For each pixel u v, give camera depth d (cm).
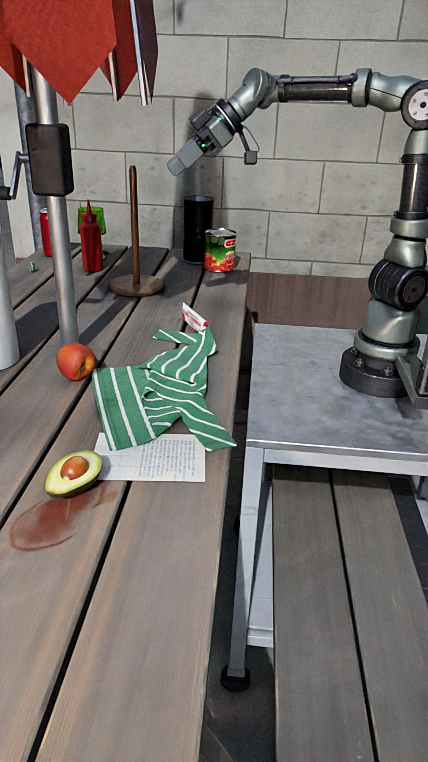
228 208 235.0
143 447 90.4
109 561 69.0
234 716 128.2
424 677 91.7
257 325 145.3
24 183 237.1
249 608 127.5
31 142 98.7
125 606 63.2
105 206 239.2
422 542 133.9
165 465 86.3
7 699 53.6
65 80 81.8
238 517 176.9
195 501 79.4
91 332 131.2
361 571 111.0
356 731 83.7
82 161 231.4
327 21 201.5
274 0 200.0
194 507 78.2
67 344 107.6
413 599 105.5
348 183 226.2
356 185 226.3
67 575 66.9
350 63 206.9
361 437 100.1
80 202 239.3
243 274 175.6
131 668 56.7
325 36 203.7
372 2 197.9
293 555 114.1
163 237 243.2
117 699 53.8
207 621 61.8
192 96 216.5
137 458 87.7
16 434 92.7
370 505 128.7
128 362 117.9
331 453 97.9
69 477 77.7
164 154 227.2
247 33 205.3
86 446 90.4
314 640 96.9
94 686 54.9
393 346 111.6
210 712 128.8
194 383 109.0
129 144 226.6
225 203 234.1
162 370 111.0
